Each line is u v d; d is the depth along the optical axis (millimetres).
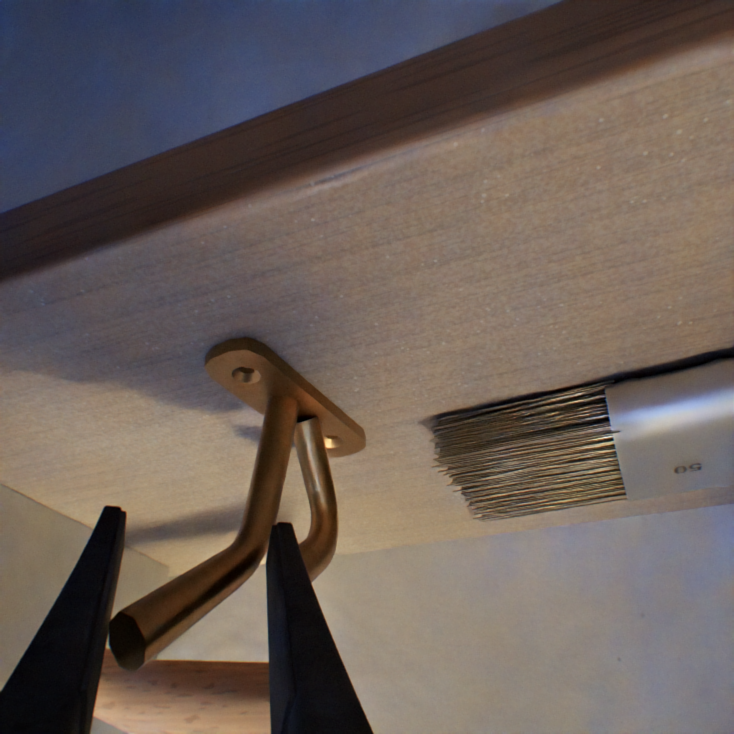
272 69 466
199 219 132
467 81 118
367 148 121
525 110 111
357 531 272
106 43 575
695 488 194
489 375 176
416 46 419
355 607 287
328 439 202
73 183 505
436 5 429
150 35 552
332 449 204
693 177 121
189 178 138
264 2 513
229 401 188
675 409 164
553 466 186
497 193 125
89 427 201
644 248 136
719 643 231
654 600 245
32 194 520
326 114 129
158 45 542
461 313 154
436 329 159
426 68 124
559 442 174
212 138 140
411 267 142
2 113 597
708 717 224
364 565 294
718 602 237
